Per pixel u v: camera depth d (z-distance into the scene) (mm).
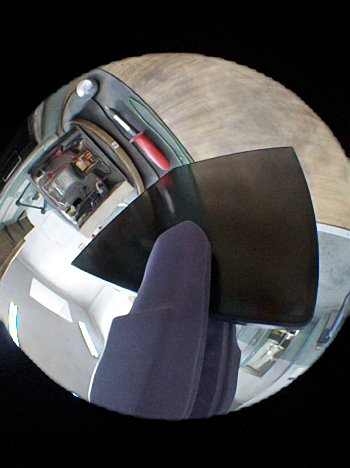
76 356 1996
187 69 164
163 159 432
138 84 245
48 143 712
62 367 1359
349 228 200
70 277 4267
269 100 150
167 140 387
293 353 2773
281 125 182
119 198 583
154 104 295
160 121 336
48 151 398
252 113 199
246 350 3843
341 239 1024
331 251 1251
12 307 1507
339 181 163
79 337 2750
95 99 337
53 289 3849
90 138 492
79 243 4310
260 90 141
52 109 385
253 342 3912
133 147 496
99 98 328
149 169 563
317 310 2397
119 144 523
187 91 224
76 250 4286
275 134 207
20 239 1389
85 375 1594
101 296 4652
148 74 204
